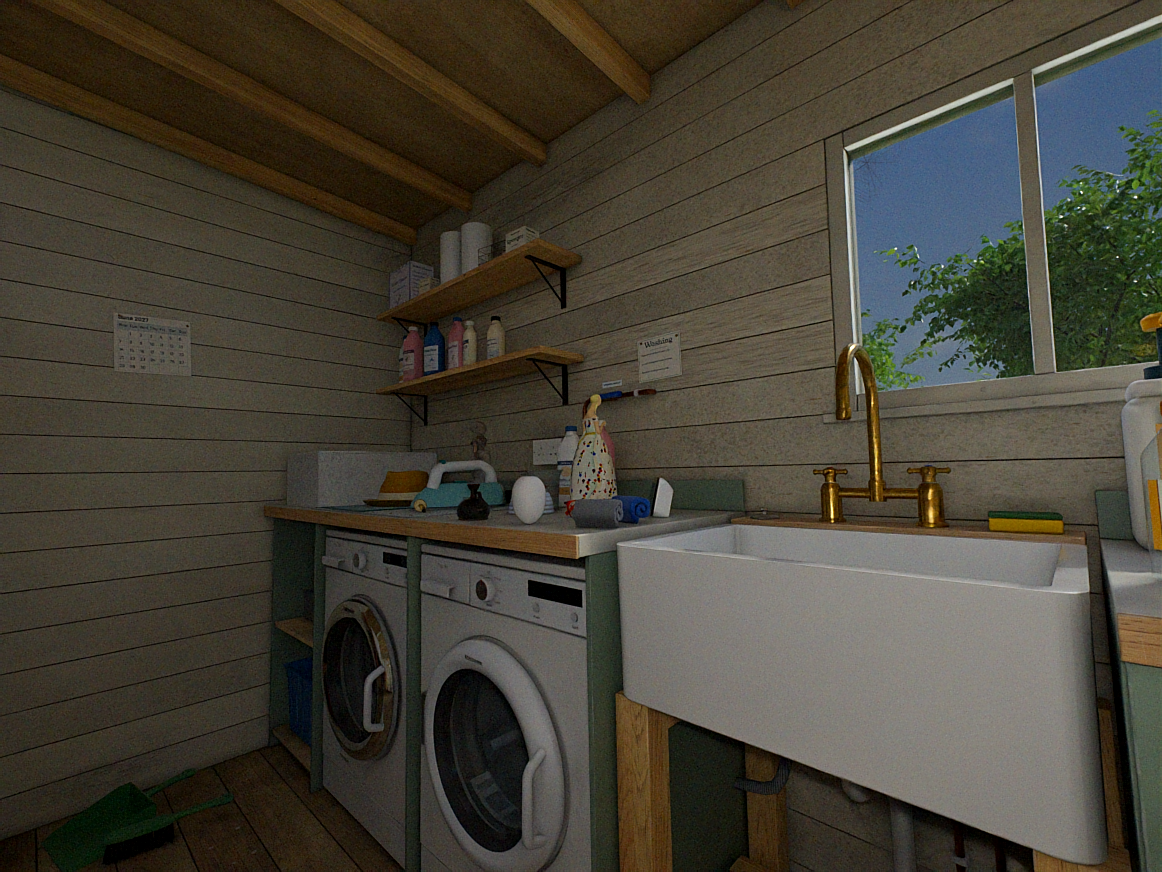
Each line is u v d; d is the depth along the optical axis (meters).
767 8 1.344
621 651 0.906
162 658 1.810
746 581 0.739
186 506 1.882
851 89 1.197
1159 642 0.428
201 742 1.874
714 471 1.398
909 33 1.121
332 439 2.262
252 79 1.652
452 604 1.244
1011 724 0.540
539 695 1.010
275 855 1.437
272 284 2.130
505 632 1.104
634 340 1.602
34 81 1.637
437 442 2.362
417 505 1.464
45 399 1.645
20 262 1.625
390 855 1.426
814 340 1.231
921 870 1.053
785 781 1.142
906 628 0.605
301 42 1.515
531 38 1.480
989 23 1.027
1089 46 0.934
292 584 2.098
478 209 2.204
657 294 1.549
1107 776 0.831
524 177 2.000
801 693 0.684
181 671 1.845
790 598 0.697
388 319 2.376
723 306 1.398
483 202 2.181
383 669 1.382
